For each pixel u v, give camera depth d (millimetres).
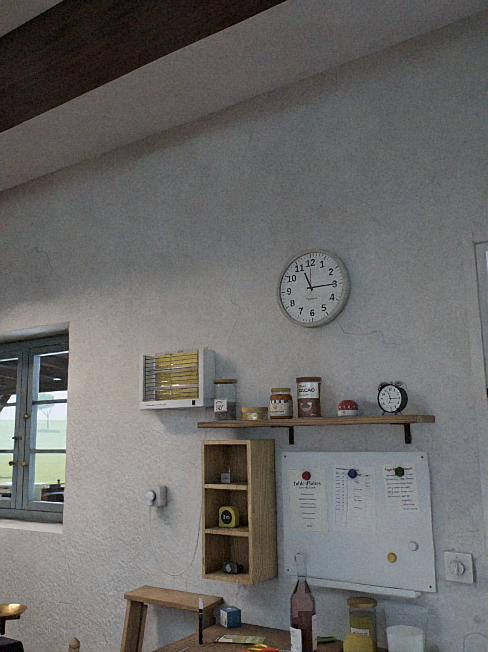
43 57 1958
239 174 2493
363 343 2095
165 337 2596
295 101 2390
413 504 1913
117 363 2731
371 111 2197
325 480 2087
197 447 2426
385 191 2127
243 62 2275
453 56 2057
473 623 1788
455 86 2039
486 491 1800
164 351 2587
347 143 2235
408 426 1959
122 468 2630
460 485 1860
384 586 1929
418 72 2119
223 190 2528
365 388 2068
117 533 2595
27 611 2837
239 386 2352
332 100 2296
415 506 1909
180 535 2414
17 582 2902
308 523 2100
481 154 1959
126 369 2695
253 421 2089
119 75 2000
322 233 2242
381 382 1937
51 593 2763
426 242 2019
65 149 2934
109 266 2843
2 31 2082
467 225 1953
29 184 3274
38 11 1987
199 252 2553
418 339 1992
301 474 2140
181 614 2359
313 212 2274
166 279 2636
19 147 2906
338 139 2258
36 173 3192
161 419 2548
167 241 2661
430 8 2004
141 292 2709
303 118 2360
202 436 2419
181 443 2472
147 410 2595
